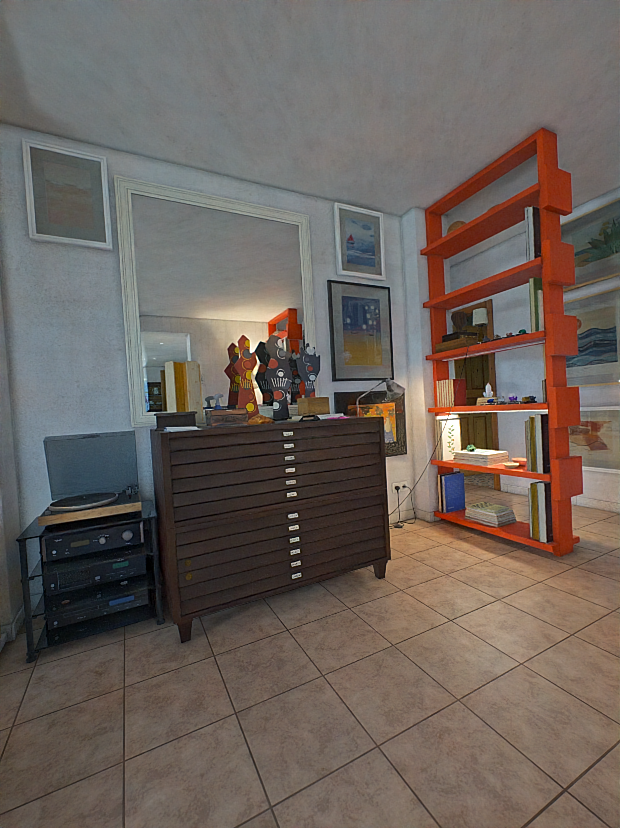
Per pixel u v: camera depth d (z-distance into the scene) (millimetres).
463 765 1024
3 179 1982
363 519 2088
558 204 2234
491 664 1407
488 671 1372
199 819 925
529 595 1881
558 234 2310
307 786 991
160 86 1816
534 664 1394
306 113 2033
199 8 1479
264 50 1665
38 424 2048
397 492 3156
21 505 2013
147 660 1547
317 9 1508
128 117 1990
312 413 2313
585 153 2508
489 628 1629
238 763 1068
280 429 1863
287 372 2567
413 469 3275
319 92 1903
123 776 1049
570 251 2290
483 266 4075
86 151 2155
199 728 1195
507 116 2139
